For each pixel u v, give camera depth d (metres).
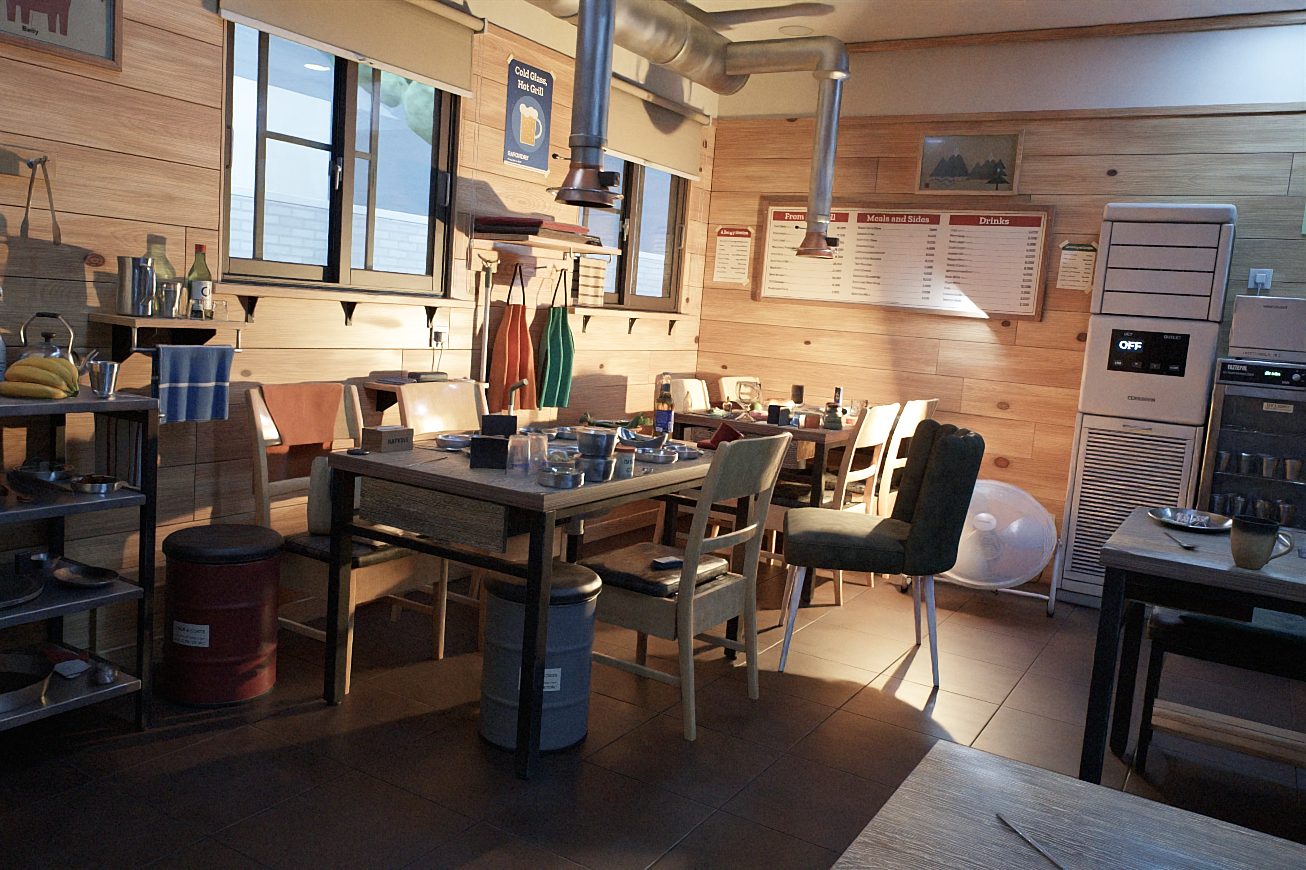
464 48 3.878
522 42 4.170
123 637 2.972
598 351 4.950
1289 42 4.284
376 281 3.709
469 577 4.231
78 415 2.810
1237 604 2.290
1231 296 4.441
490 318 4.233
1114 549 2.298
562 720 2.658
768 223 5.527
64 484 2.580
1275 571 2.207
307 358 3.451
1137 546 2.357
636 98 4.930
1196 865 0.930
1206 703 3.435
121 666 2.672
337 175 3.511
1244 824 2.584
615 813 2.377
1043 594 4.697
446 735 2.721
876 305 5.232
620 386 5.161
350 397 3.404
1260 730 2.865
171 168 2.951
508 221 3.984
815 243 4.680
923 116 5.065
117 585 2.569
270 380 3.334
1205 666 3.832
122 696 2.815
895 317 5.210
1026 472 4.924
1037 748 2.946
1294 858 0.959
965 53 4.959
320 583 2.957
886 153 5.185
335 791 2.380
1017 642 3.937
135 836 2.135
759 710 3.058
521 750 2.497
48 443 2.751
